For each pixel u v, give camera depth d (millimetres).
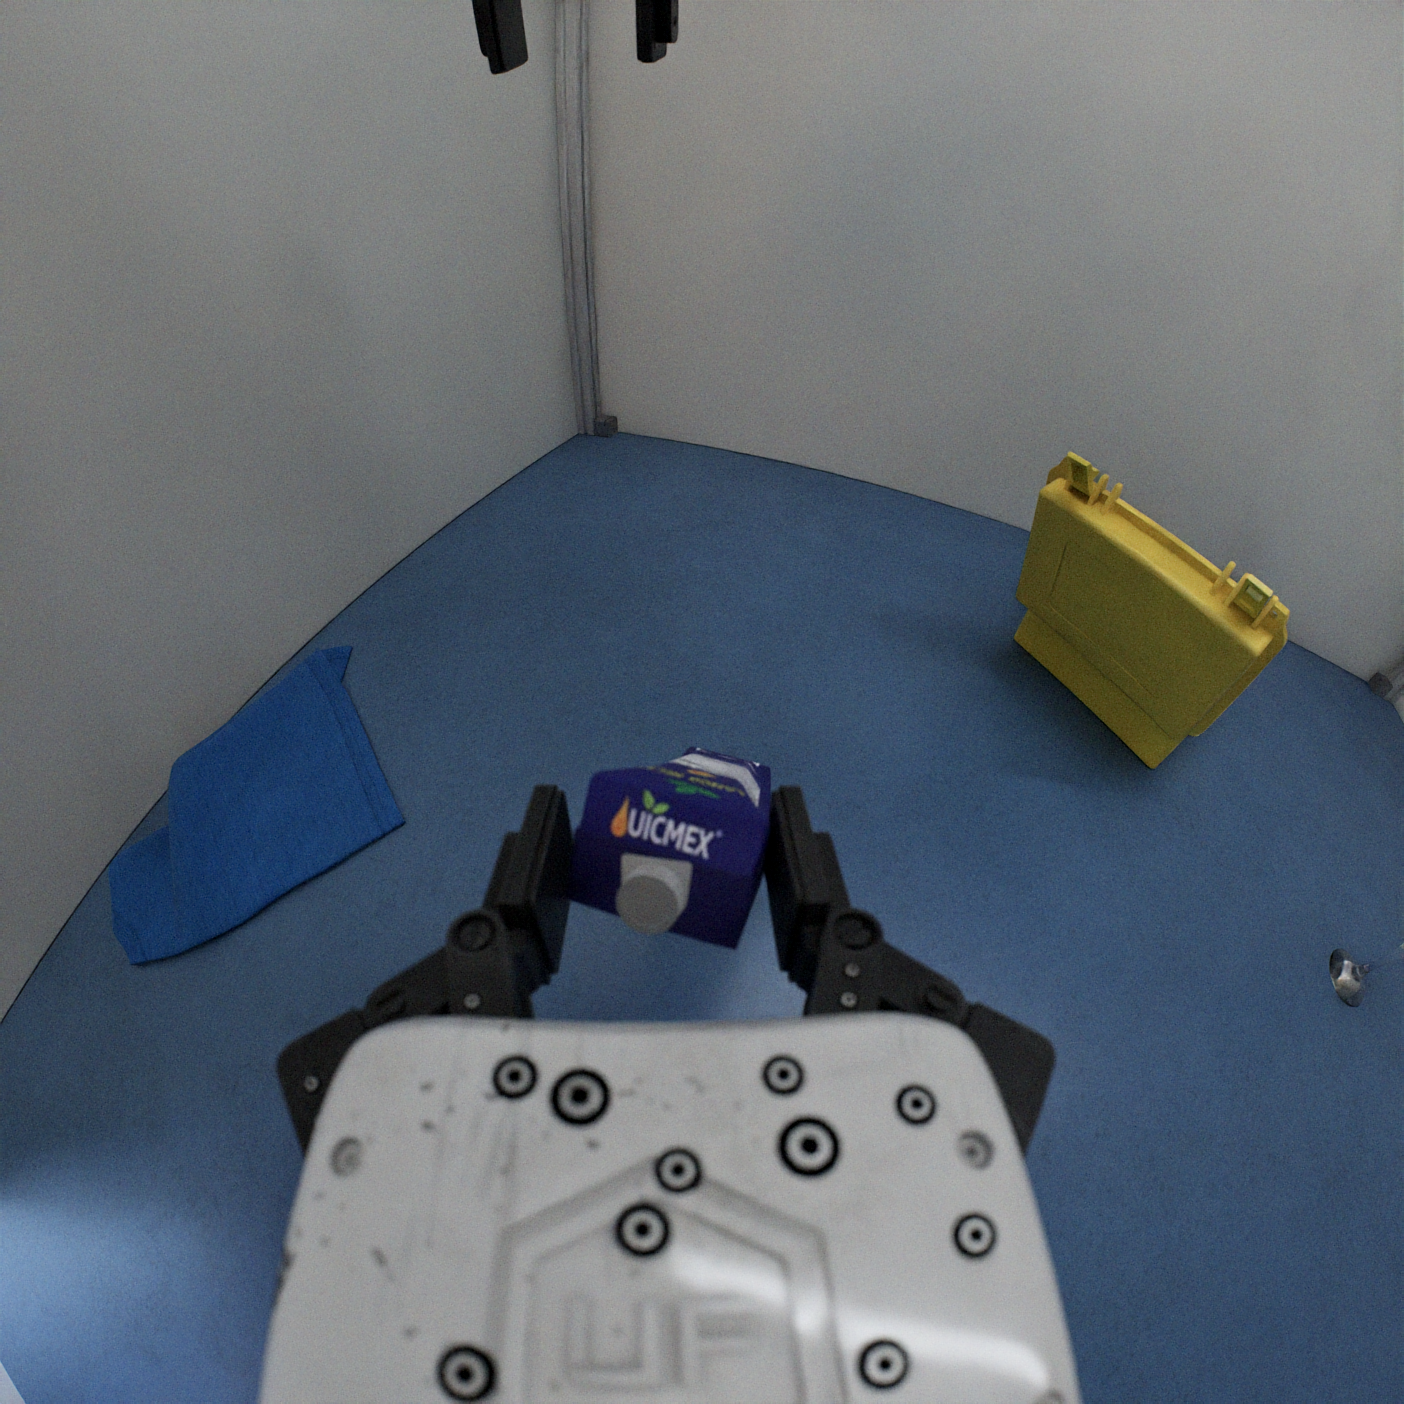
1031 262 443
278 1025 238
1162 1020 274
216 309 243
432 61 266
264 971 256
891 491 707
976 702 452
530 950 103
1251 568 561
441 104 305
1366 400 348
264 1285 140
